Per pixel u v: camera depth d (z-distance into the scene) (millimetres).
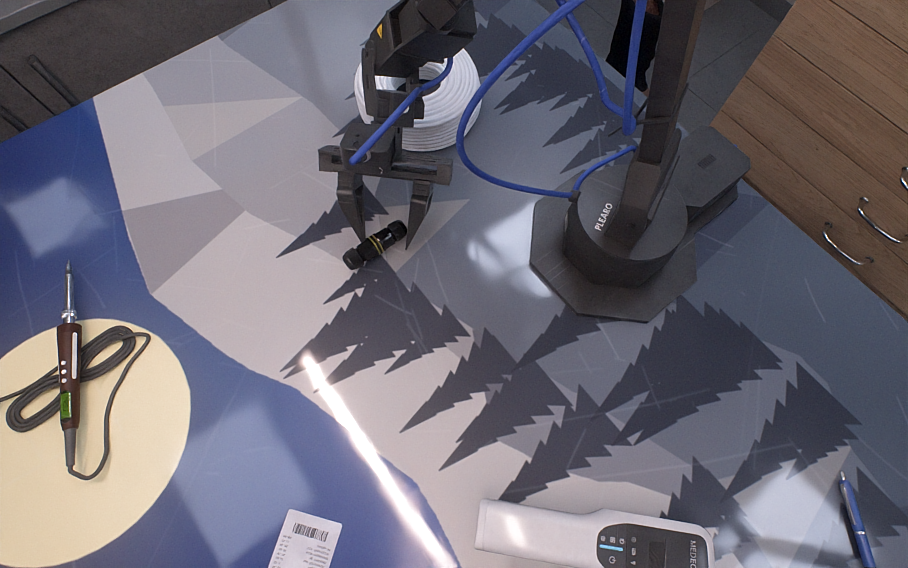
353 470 523
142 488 514
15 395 542
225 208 639
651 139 424
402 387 556
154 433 535
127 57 913
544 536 449
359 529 502
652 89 381
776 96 1216
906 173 1066
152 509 507
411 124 529
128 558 490
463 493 516
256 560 491
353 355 569
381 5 778
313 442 533
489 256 618
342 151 457
